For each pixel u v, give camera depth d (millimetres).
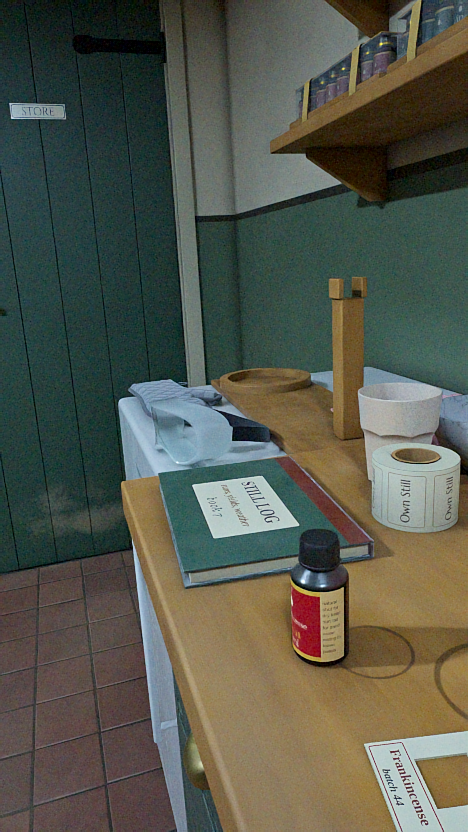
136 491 594
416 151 1076
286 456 672
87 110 1906
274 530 461
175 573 433
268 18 1630
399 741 273
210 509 506
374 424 551
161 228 2062
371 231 1256
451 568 419
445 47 645
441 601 381
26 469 2114
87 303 2045
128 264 2056
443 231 1030
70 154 1921
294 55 1504
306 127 994
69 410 2112
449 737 274
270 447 801
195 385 2219
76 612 1915
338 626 320
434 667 321
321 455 669
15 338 2000
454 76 702
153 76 1942
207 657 340
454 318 1031
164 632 404
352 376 748
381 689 308
